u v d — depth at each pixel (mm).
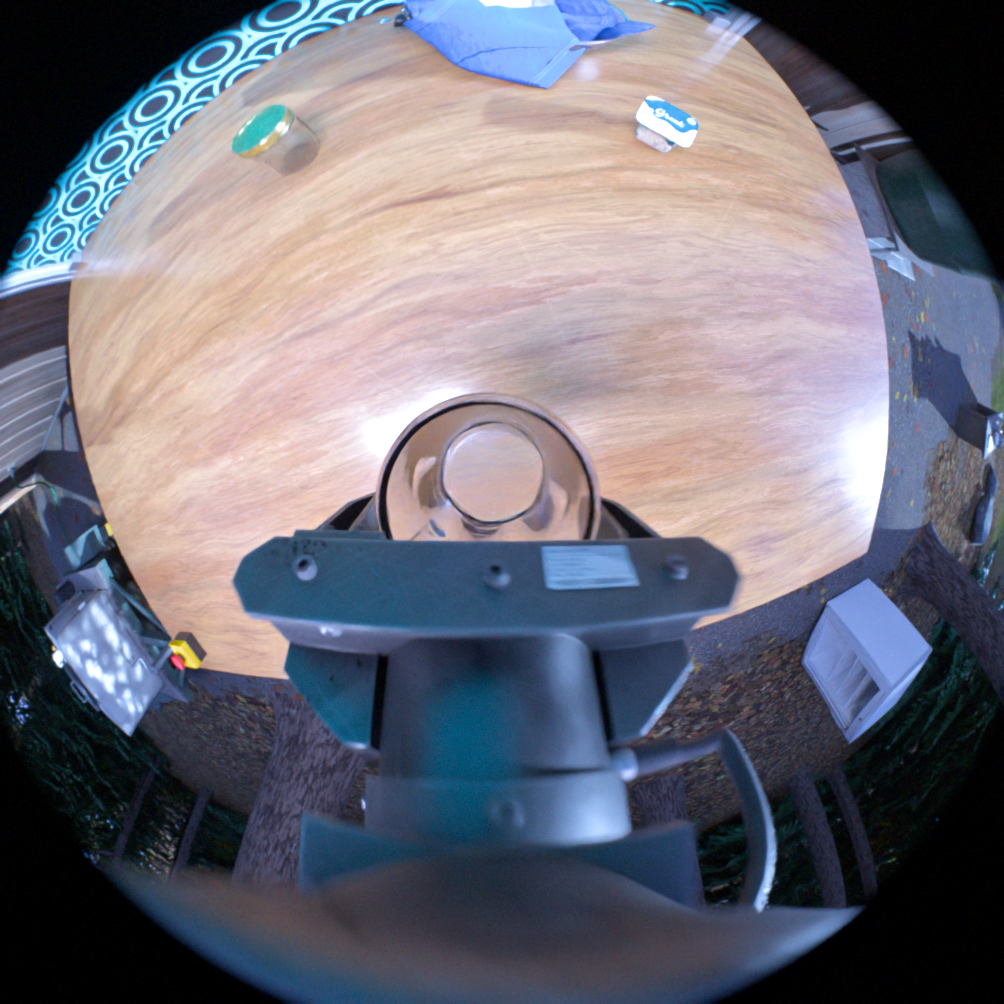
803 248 242
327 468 382
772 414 339
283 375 338
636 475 377
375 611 59
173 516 419
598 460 372
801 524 397
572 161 239
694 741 78
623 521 130
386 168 243
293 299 303
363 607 59
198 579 470
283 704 1810
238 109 140
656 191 246
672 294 296
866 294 242
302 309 308
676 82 150
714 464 368
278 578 61
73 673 592
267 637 510
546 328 320
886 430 324
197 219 233
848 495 375
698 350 318
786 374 317
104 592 994
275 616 55
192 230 239
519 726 59
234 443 370
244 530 421
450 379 342
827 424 336
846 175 367
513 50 130
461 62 153
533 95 195
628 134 214
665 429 355
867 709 824
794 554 418
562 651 76
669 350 321
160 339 303
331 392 347
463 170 248
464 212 270
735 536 406
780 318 290
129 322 280
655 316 308
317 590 60
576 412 353
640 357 326
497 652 70
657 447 364
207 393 342
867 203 370
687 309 301
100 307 249
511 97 198
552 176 249
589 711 69
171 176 172
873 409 315
